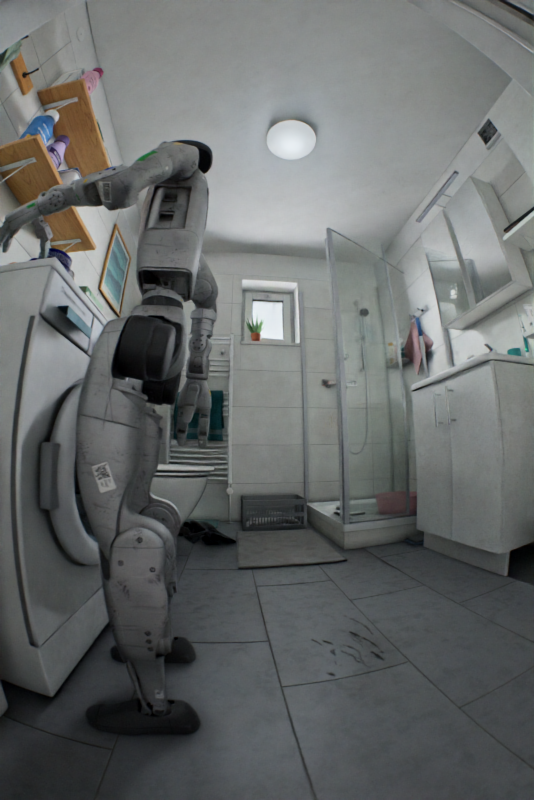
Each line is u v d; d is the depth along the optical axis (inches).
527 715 9.10
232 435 96.11
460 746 9.06
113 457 15.44
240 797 7.68
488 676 15.13
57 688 13.53
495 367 39.15
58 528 18.79
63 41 20.57
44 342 18.70
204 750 11.45
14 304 17.48
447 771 7.37
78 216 35.68
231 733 13.35
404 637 24.79
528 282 44.07
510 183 43.45
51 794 4.37
